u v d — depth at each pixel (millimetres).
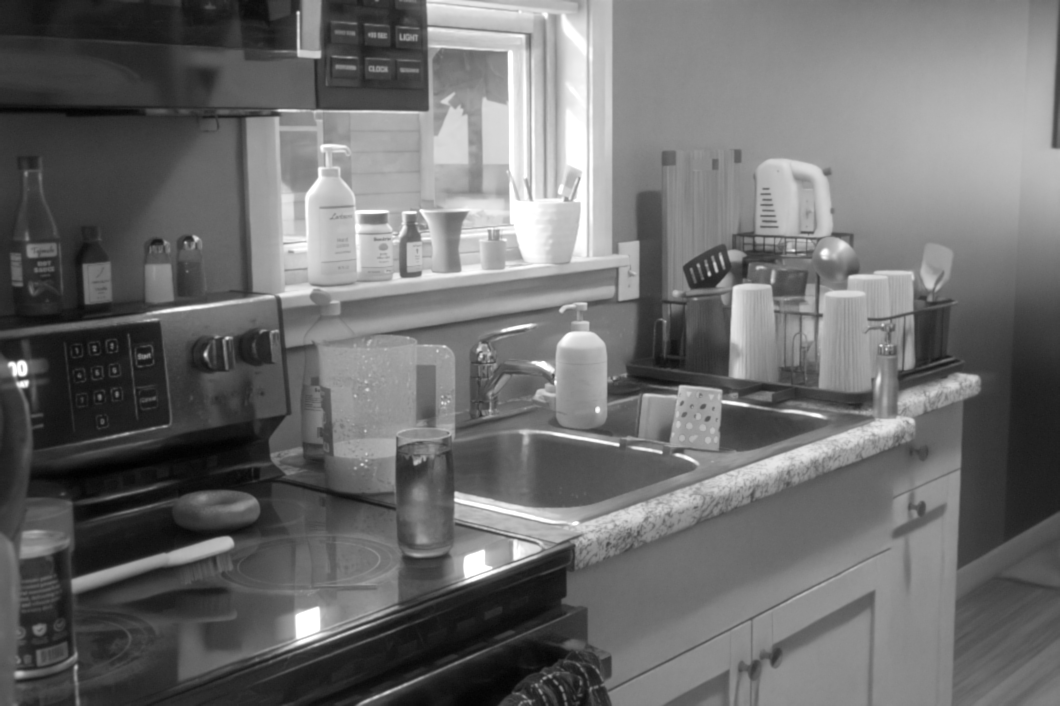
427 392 2321
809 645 2165
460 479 2146
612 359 2713
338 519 1706
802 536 2099
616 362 2724
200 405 1794
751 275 2571
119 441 1703
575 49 2574
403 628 1403
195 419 1788
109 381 1689
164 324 1752
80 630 1329
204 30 1408
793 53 3130
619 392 2506
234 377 1835
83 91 1309
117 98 1337
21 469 319
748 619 2007
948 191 3838
